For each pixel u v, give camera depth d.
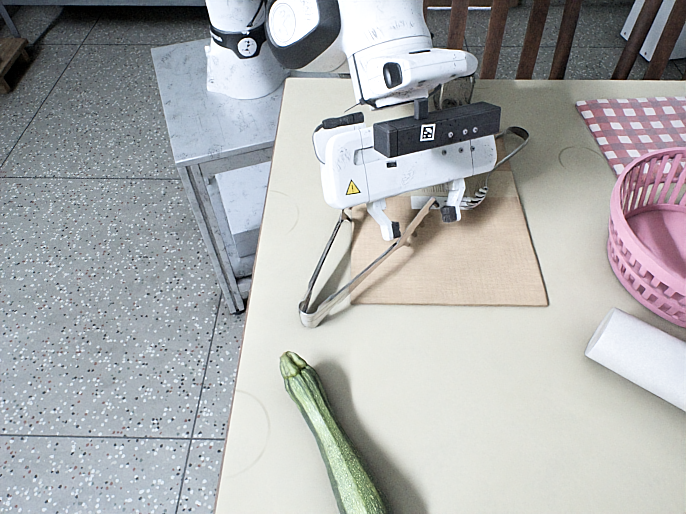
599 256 0.560
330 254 0.564
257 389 0.465
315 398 0.432
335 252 0.566
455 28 0.976
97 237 1.562
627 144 0.669
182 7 2.493
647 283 0.486
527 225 0.590
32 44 2.282
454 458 0.426
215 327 1.360
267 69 1.025
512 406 0.454
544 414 0.449
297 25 0.498
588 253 0.563
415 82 0.434
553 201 0.614
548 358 0.483
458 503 0.404
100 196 1.674
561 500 0.405
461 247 0.564
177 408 1.221
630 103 0.720
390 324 0.508
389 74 0.455
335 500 0.406
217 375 1.273
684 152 0.556
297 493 0.410
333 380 0.471
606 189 0.626
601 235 0.579
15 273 1.477
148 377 1.271
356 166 0.490
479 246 0.565
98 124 1.915
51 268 1.488
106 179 1.725
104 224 1.596
